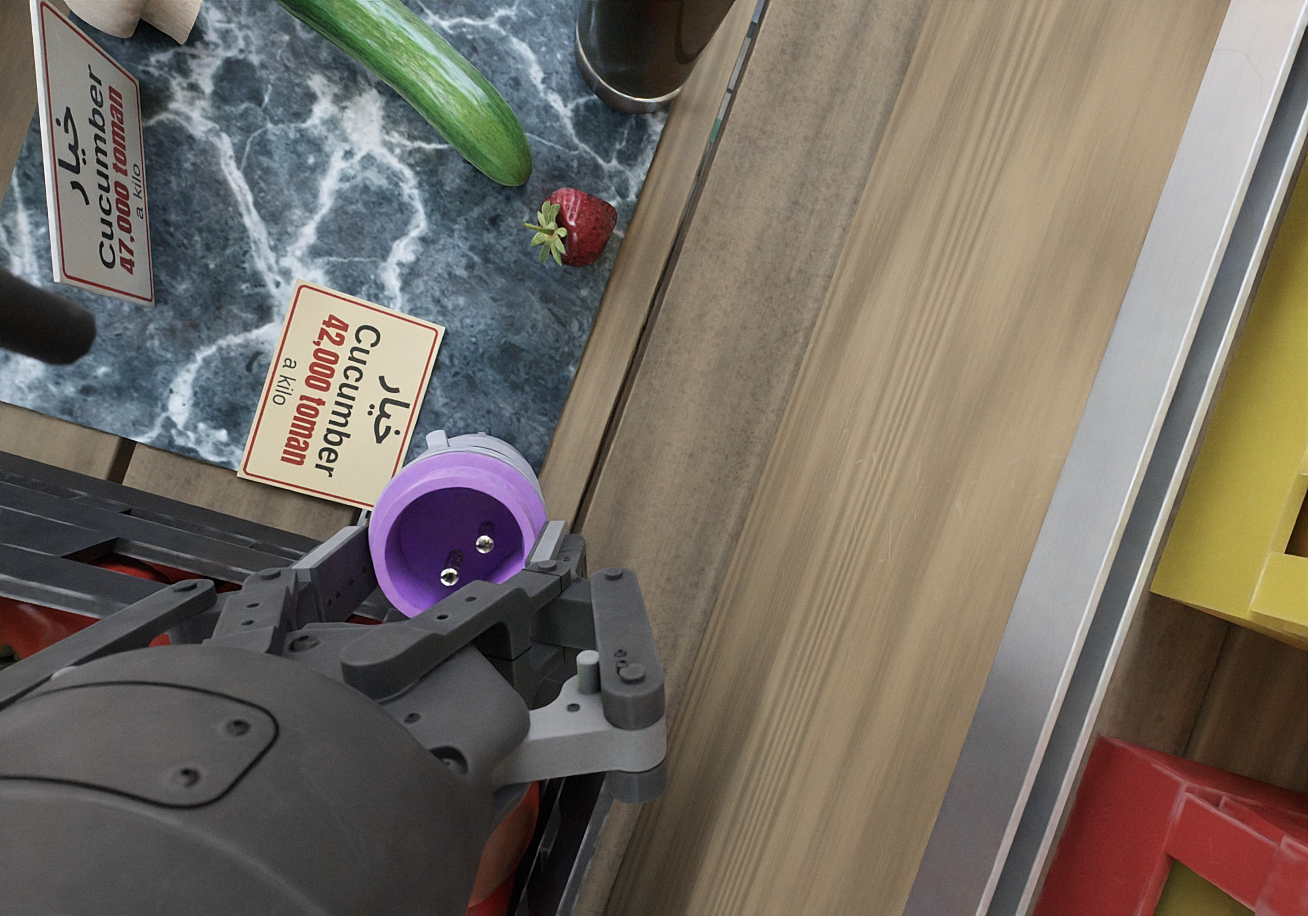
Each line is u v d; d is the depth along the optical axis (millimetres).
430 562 227
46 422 309
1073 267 215
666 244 373
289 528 338
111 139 281
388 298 338
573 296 361
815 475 332
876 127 398
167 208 311
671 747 385
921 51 384
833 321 373
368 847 83
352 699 97
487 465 223
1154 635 227
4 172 296
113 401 313
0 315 64
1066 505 185
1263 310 220
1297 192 223
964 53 334
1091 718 173
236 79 313
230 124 314
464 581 230
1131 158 208
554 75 348
